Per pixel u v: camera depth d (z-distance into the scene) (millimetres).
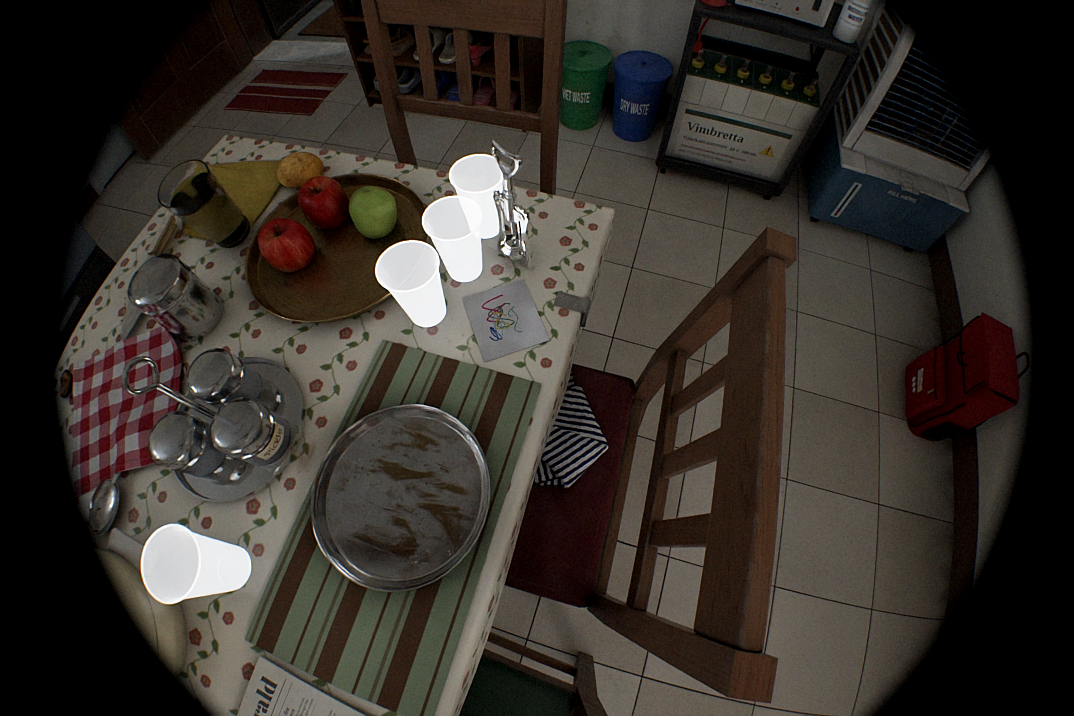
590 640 1018
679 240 1584
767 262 437
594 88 1681
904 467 1195
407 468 460
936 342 1389
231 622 390
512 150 1812
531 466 470
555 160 1001
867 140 1321
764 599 297
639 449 1235
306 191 576
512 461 465
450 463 462
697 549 1112
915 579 1048
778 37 1469
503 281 577
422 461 463
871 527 1121
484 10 758
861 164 1344
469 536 429
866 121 1268
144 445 461
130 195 1771
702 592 359
